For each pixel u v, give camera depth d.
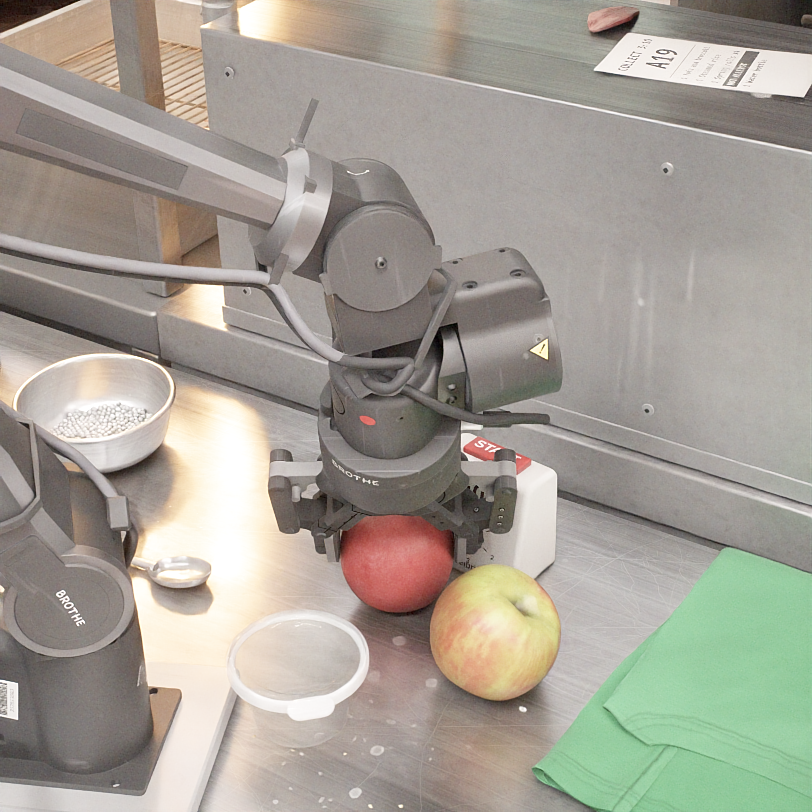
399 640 0.941
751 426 0.977
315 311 1.133
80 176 1.267
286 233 0.696
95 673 0.793
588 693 0.899
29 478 0.739
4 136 0.648
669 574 0.990
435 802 0.831
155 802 0.815
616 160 0.940
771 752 0.851
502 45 1.026
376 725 0.880
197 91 1.646
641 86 0.960
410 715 0.886
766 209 0.902
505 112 0.967
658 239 0.950
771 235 0.908
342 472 0.806
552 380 0.770
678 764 0.847
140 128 0.665
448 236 1.035
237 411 1.160
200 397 1.178
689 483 1.012
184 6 1.704
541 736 0.871
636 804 0.823
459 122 0.988
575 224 0.977
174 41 1.730
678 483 1.017
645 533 1.027
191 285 1.286
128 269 0.675
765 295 0.928
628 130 0.927
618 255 0.970
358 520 0.882
